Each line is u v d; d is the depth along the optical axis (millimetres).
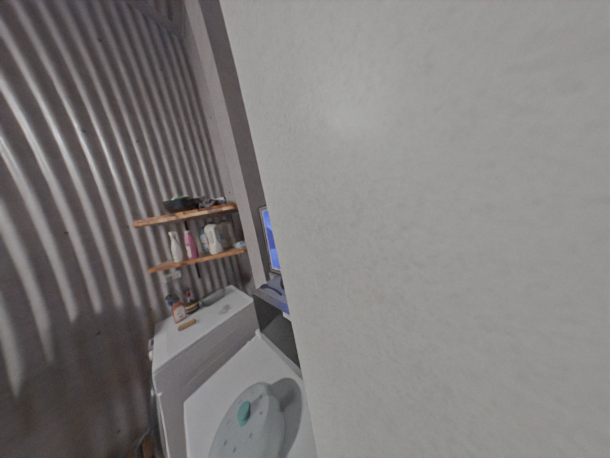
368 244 149
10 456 934
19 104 998
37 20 1095
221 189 1757
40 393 970
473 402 119
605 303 79
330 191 168
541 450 104
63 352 1009
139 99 1342
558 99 76
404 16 104
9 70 1005
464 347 115
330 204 172
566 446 97
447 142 100
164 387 791
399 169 120
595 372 85
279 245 263
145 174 1306
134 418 1189
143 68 1395
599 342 82
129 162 1247
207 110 1641
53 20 1127
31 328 959
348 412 219
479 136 91
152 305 1271
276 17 175
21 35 1052
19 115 996
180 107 1541
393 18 108
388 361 160
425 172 109
